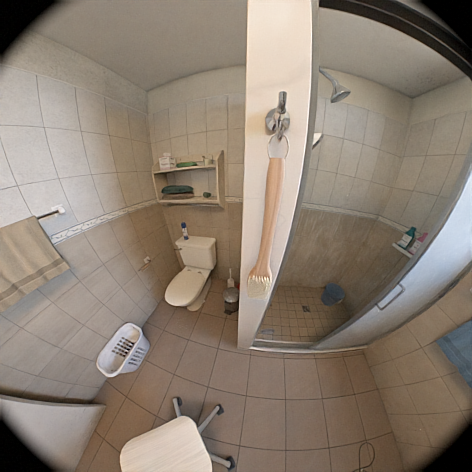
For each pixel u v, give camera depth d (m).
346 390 0.479
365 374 0.530
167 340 0.911
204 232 1.344
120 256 0.801
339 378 0.575
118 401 0.371
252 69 0.109
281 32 0.067
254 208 0.234
